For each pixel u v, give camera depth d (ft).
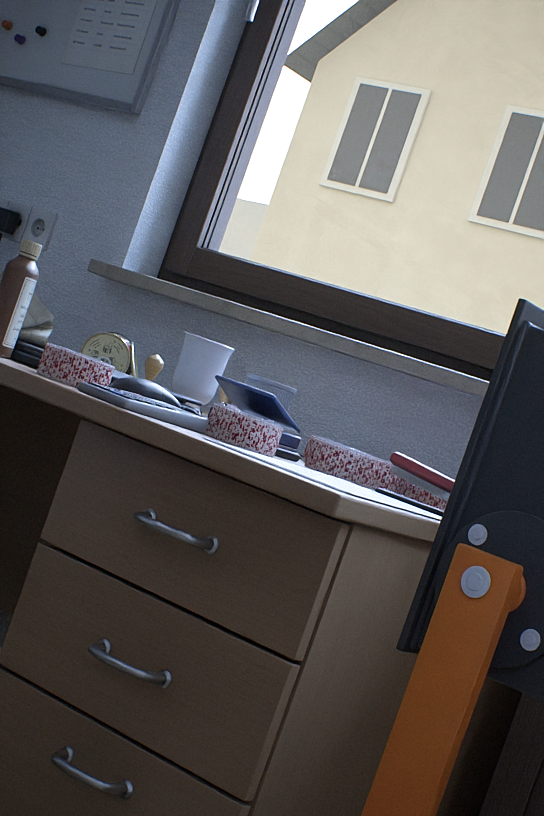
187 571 5.918
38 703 6.214
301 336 8.854
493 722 6.918
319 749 5.856
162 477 6.074
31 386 6.384
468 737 6.772
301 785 5.829
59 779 6.079
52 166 10.544
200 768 5.712
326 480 6.025
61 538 6.311
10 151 10.809
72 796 6.026
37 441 9.224
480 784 6.993
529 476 2.336
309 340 8.819
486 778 7.023
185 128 10.097
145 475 6.124
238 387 6.976
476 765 6.908
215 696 5.736
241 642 5.716
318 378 8.975
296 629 5.592
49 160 10.572
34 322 7.427
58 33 10.707
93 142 10.367
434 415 8.495
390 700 6.162
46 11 10.820
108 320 9.984
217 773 5.666
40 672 6.239
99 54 10.435
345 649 5.801
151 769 5.837
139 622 6.002
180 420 6.398
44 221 10.430
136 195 10.054
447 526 2.378
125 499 6.159
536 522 2.293
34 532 9.099
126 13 10.366
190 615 5.876
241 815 5.594
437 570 2.387
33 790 6.144
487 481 2.374
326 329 9.415
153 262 10.214
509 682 2.292
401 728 2.256
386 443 8.634
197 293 9.348
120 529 6.144
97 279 10.107
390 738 2.263
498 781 6.457
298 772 5.788
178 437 5.896
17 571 9.117
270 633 5.652
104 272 9.812
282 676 5.587
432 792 2.209
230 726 5.673
